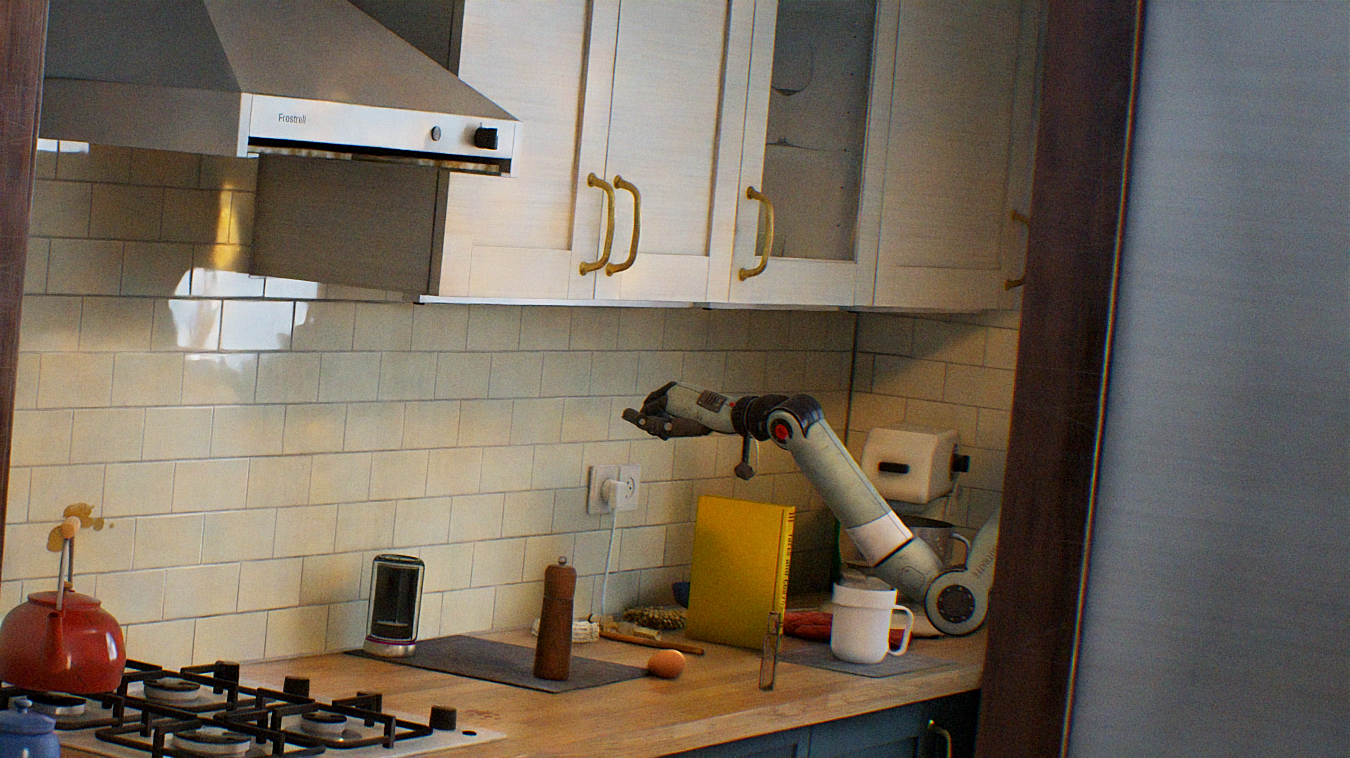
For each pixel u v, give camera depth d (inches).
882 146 214.86
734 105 198.27
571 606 188.37
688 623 210.59
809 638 215.10
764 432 196.44
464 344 200.21
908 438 220.32
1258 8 84.98
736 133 198.82
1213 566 85.75
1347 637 83.46
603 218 187.39
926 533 219.09
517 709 178.24
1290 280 84.48
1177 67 86.38
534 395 207.24
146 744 154.28
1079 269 87.44
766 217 200.09
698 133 195.73
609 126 186.94
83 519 172.74
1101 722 87.63
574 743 169.24
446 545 201.01
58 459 170.78
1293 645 84.36
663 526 222.23
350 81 159.14
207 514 181.48
